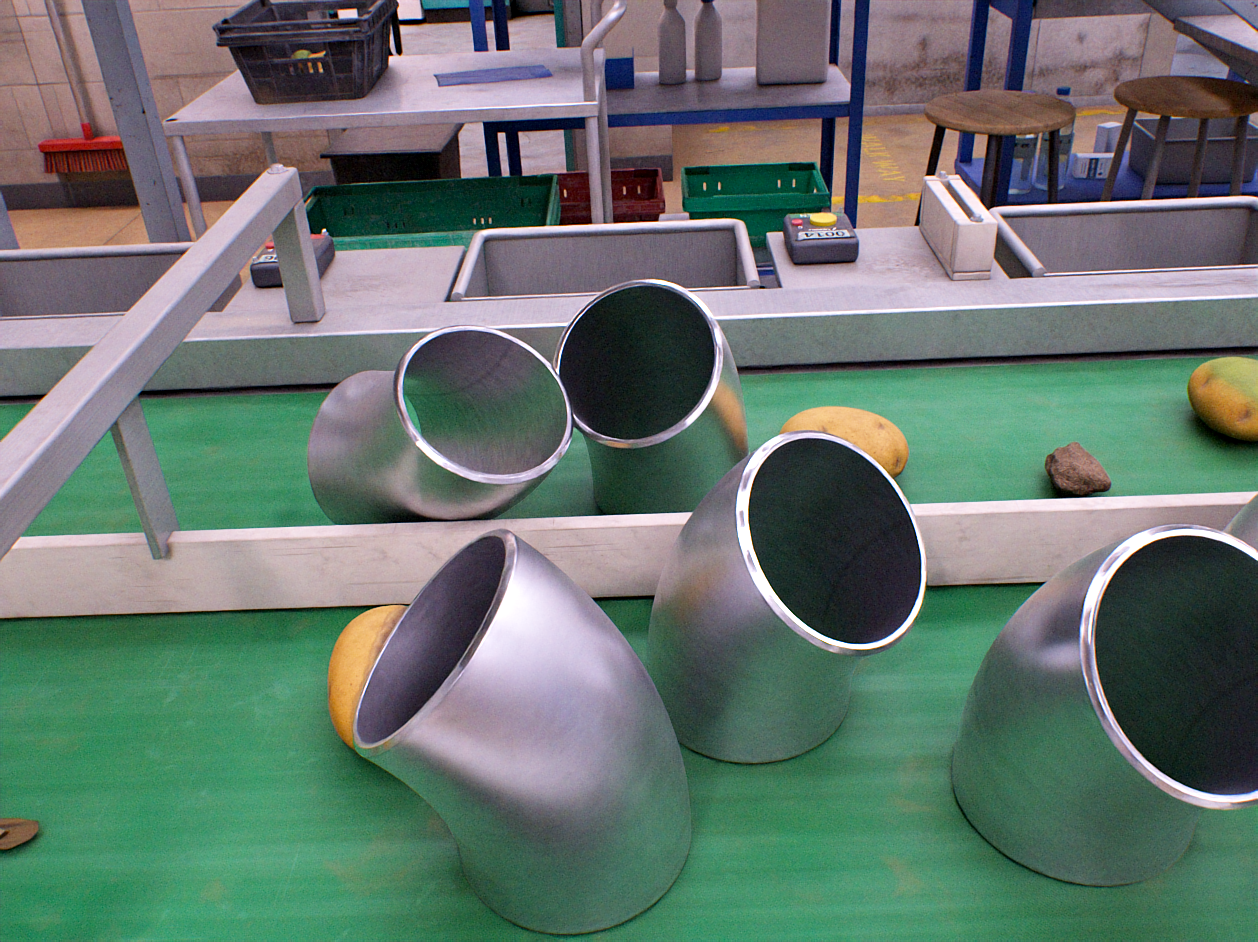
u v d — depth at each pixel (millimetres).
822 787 538
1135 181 3129
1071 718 423
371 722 470
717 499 503
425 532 643
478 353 679
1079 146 4262
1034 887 485
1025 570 655
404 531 644
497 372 693
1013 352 914
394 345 912
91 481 819
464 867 496
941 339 908
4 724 602
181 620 673
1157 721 531
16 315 1131
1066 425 824
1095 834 462
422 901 493
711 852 508
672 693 552
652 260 1101
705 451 685
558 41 3958
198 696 614
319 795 549
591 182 2215
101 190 4136
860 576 564
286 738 583
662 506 713
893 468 744
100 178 4116
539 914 468
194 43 3867
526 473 621
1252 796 410
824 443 525
